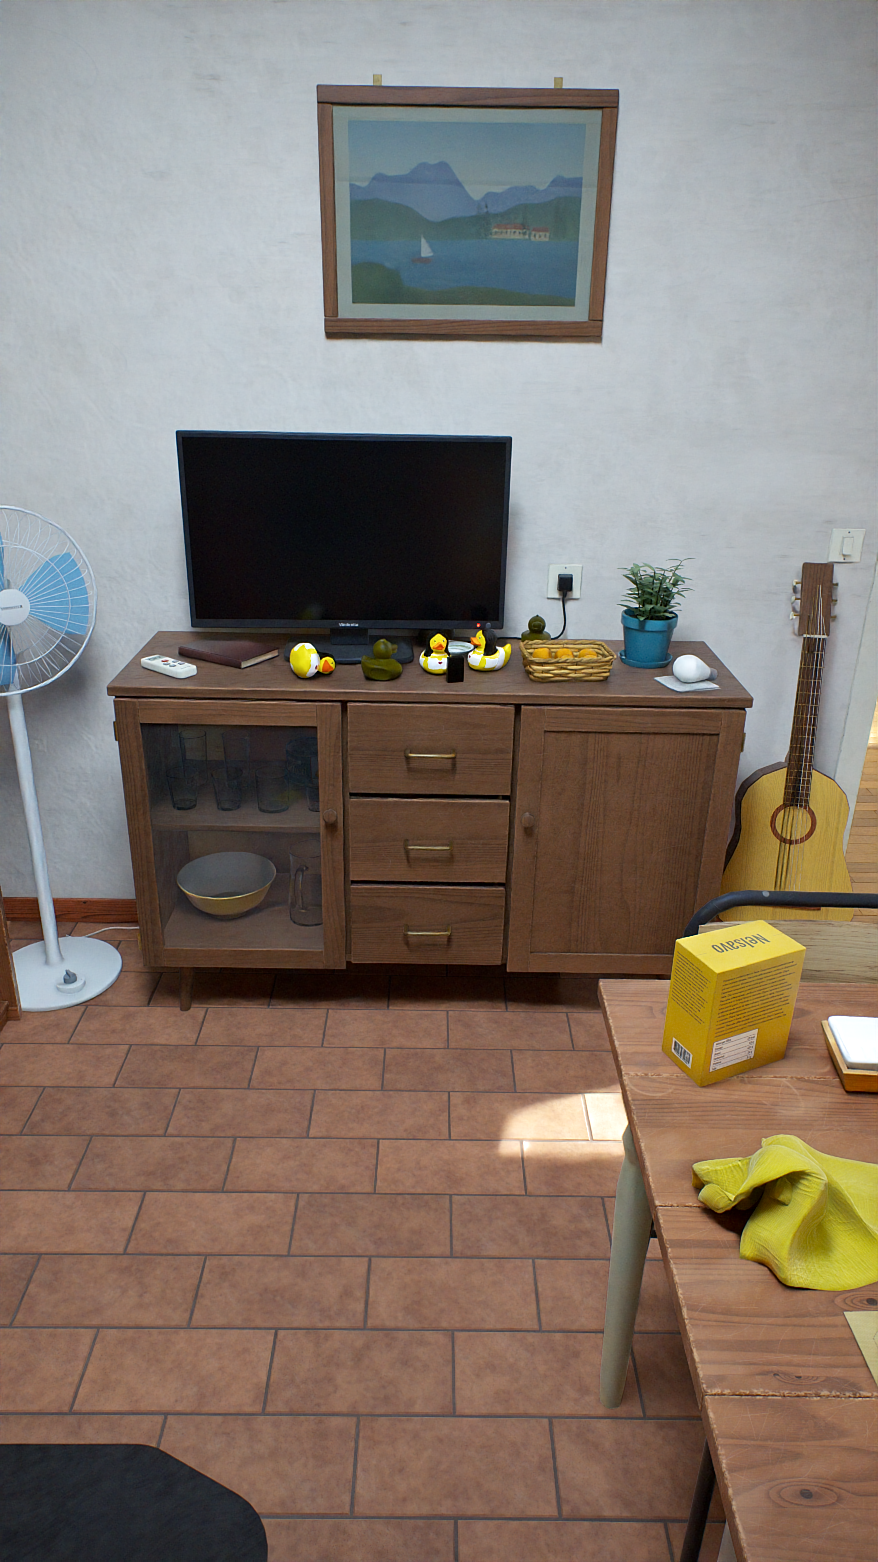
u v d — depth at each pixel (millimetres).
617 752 2229
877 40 2102
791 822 2571
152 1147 2128
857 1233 998
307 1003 2592
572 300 2278
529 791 2259
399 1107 2252
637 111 2147
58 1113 2214
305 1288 1824
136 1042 2437
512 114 2138
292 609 2356
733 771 2241
